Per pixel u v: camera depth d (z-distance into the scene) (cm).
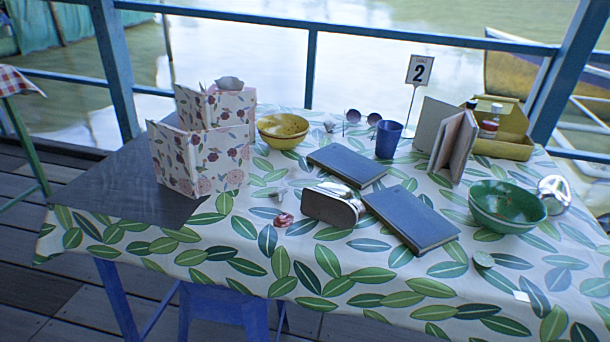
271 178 88.6
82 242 80.0
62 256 157.6
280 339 130.7
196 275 75.7
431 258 68.6
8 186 197.8
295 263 68.3
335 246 69.6
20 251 158.4
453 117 89.6
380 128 95.9
